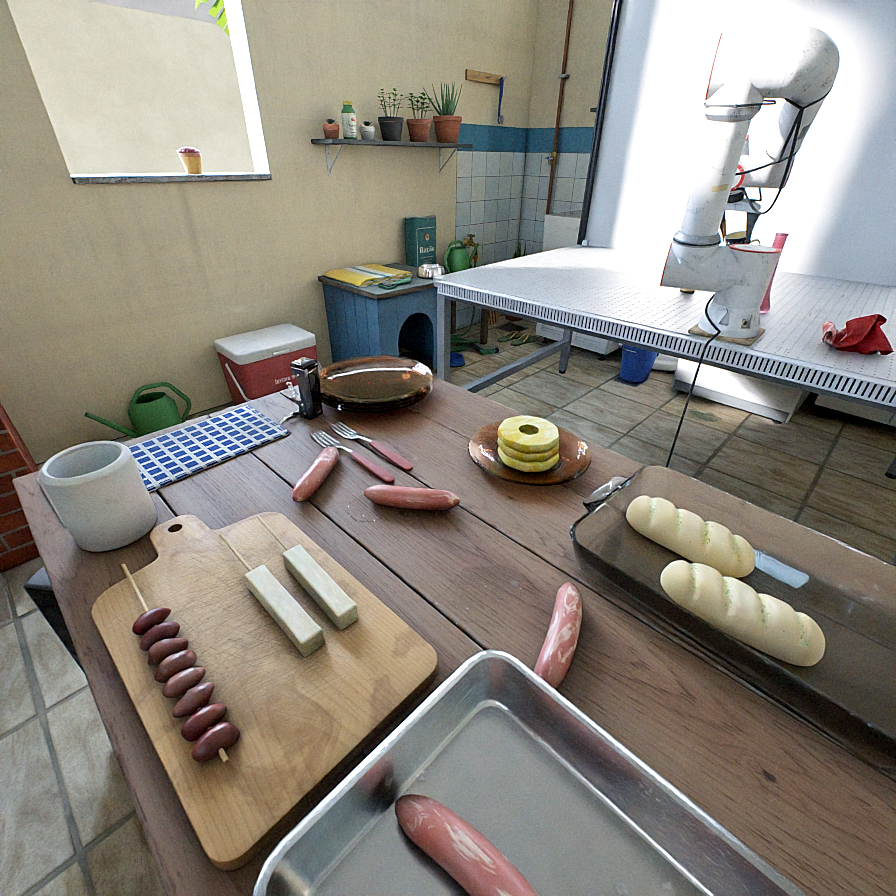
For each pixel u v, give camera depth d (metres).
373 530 0.589
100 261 1.902
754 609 0.439
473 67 2.824
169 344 2.205
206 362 2.359
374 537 0.578
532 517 0.614
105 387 2.085
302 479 0.631
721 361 1.230
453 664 0.436
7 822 0.943
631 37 2.056
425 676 0.408
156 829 0.327
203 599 0.474
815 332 1.312
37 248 1.754
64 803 0.975
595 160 2.334
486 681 0.396
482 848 0.295
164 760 0.349
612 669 0.434
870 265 1.831
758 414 2.428
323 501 0.636
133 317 2.059
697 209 1.141
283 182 2.294
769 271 1.160
